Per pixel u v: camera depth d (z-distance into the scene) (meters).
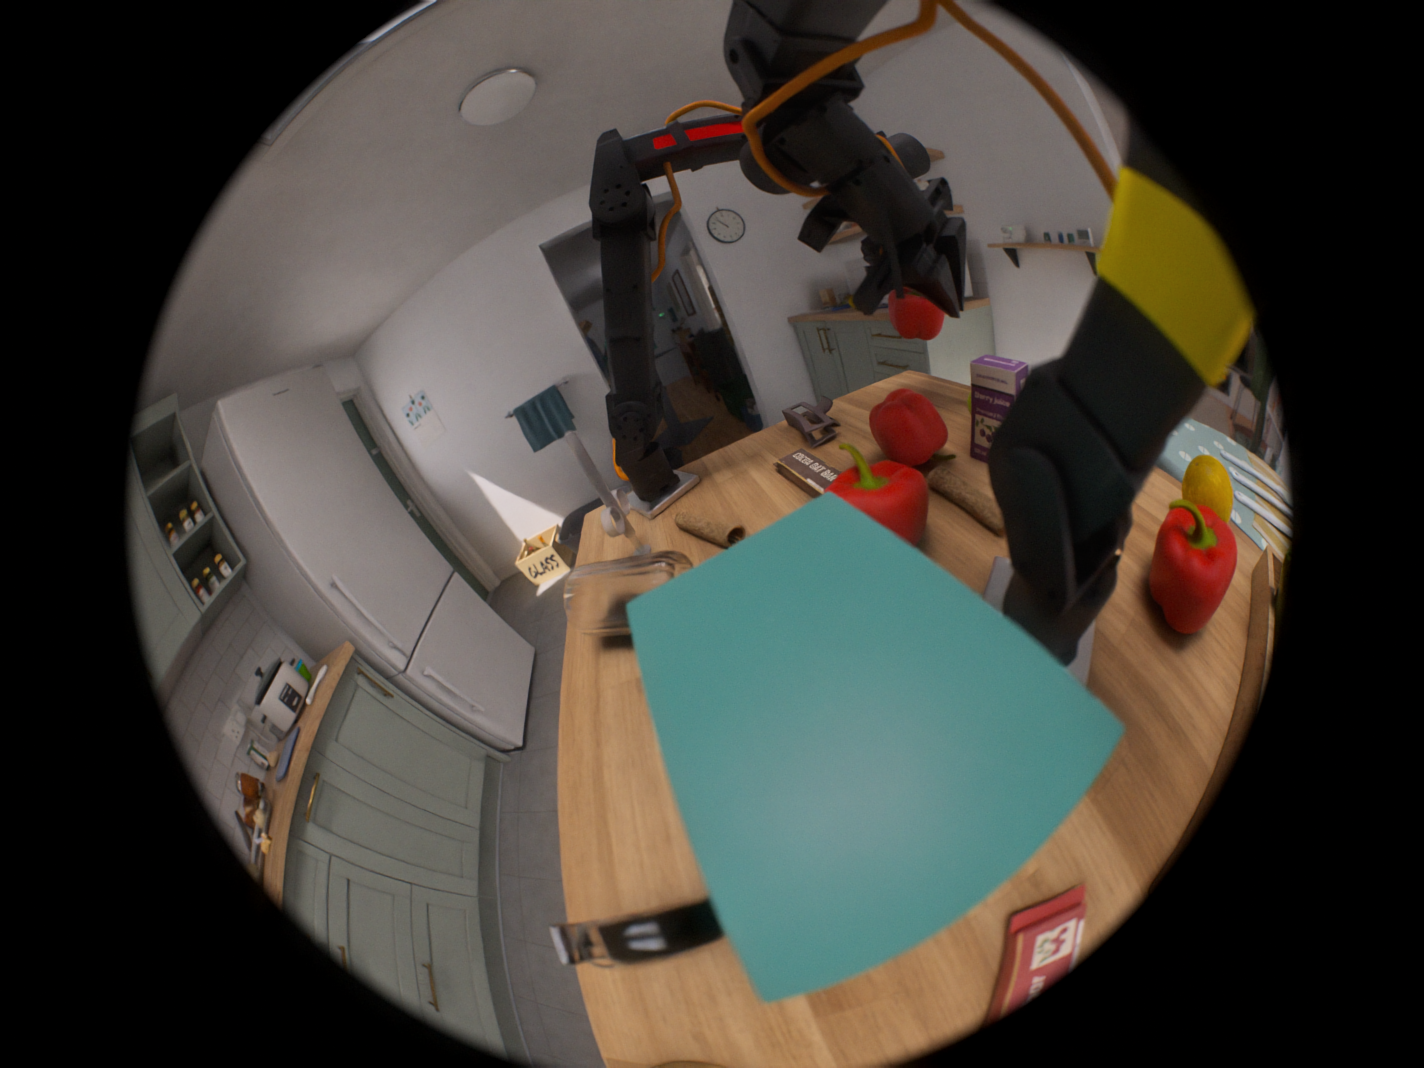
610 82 0.462
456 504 2.072
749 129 0.111
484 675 1.109
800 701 0.098
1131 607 0.087
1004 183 0.482
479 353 1.646
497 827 0.757
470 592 1.279
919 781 0.060
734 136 0.184
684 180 1.391
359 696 0.552
